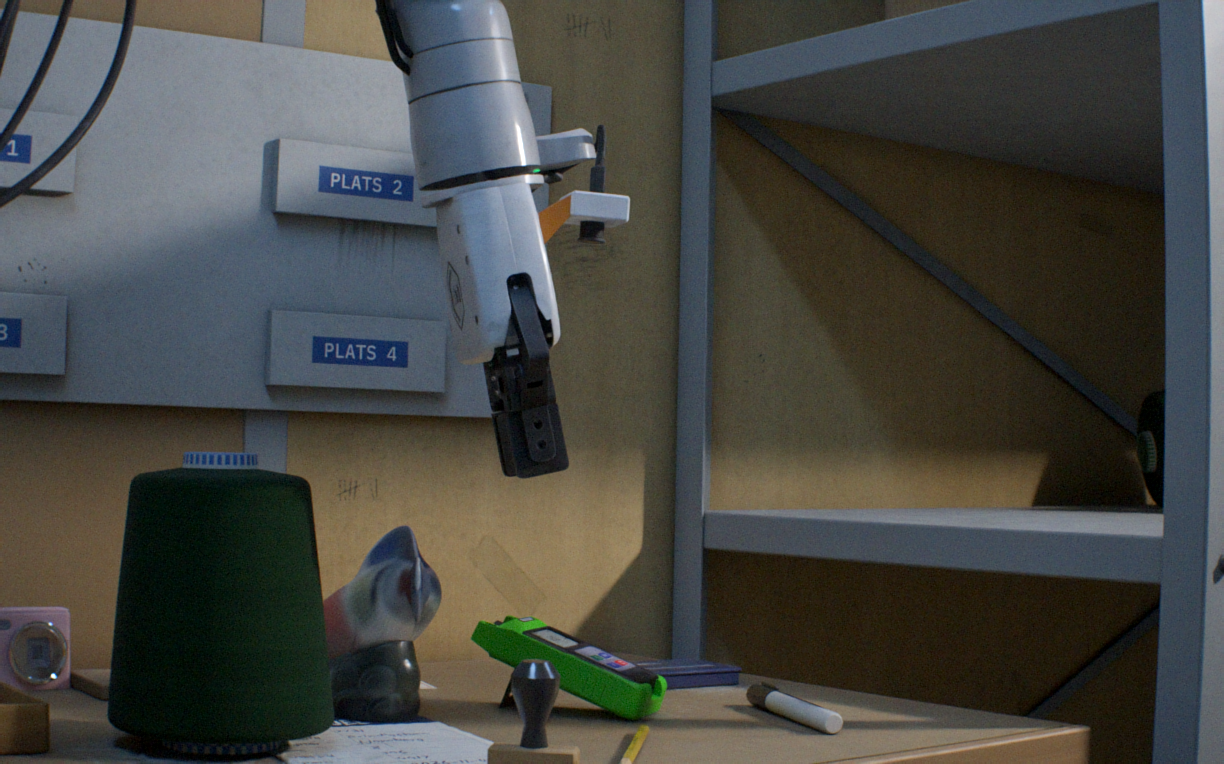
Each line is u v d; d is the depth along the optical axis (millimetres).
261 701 960
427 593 1115
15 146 1258
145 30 1333
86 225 1304
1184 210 1186
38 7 1286
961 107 1630
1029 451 1959
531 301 1006
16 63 1268
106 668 1314
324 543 1432
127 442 1330
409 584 1114
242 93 1385
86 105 1304
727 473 1691
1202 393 1169
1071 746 1145
